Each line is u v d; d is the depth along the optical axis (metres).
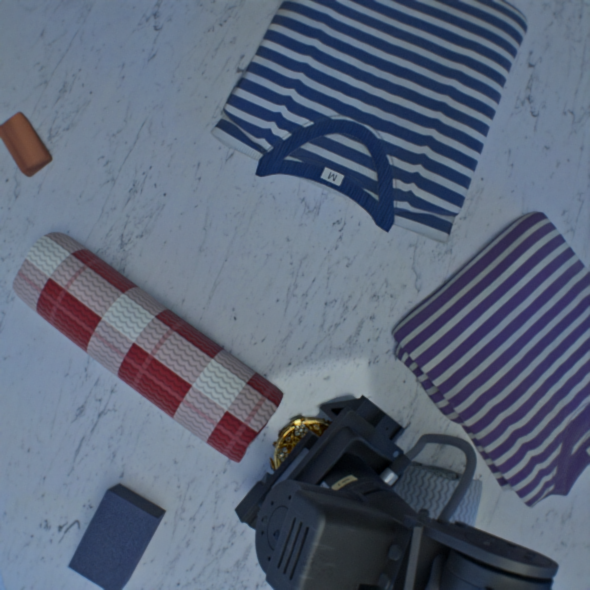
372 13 0.538
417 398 0.495
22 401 0.492
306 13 0.531
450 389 0.474
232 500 0.482
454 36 0.531
